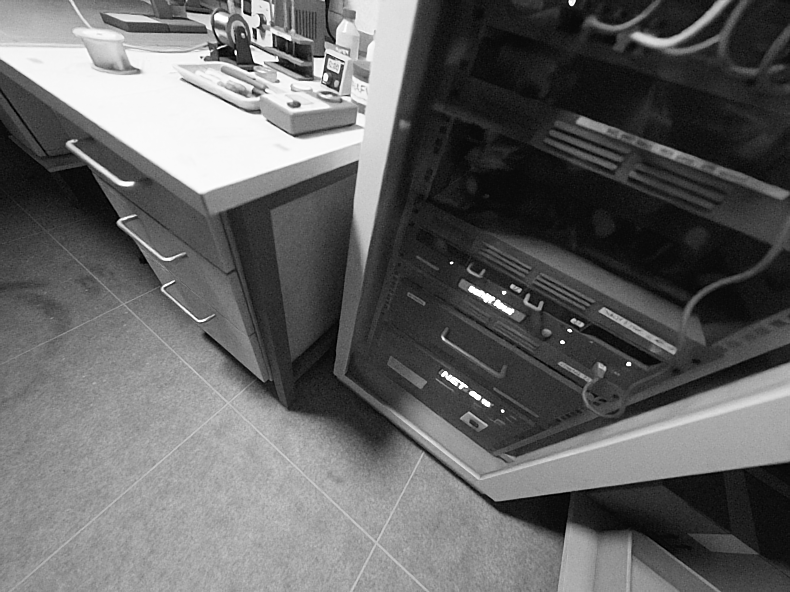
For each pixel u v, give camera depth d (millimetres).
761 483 619
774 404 264
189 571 630
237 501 724
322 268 649
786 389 256
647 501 622
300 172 344
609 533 657
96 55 380
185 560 639
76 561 608
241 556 661
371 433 896
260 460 792
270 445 820
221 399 876
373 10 644
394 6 255
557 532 815
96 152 441
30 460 700
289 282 568
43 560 600
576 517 700
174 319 1023
